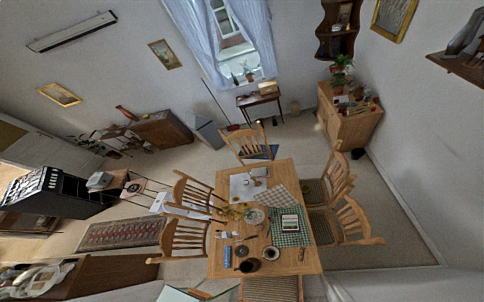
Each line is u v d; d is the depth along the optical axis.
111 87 2.514
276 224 1.296
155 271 2.049
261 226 1.320
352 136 2.093
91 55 2.110
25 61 2.117
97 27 1.839
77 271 1.376
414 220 1.677
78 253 2.549
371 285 1.019
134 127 2.904
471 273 1.119
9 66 2.155
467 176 1.078
